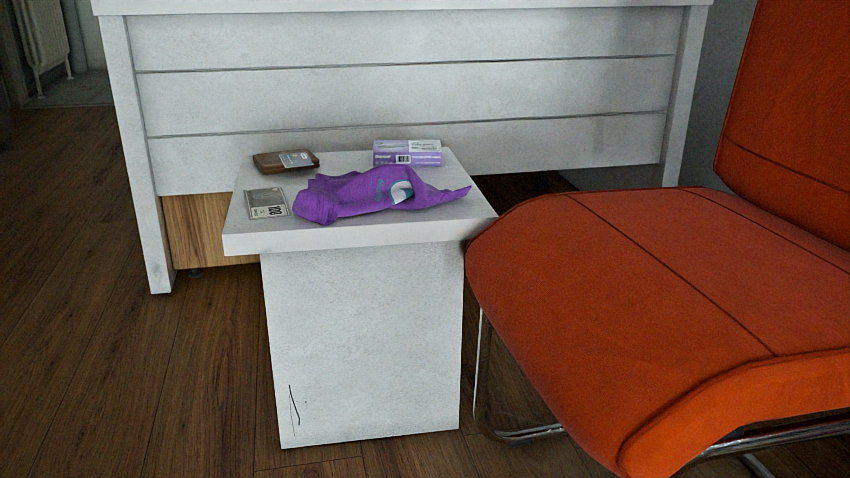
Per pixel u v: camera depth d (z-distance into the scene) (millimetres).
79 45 4554
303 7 1475
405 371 1161
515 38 1639
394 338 1128
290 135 1625
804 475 1134
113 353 1467
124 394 1334
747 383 596
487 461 1163
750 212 944
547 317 770
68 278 1794
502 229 967
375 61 1593
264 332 1547
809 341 637
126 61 1452
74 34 4509
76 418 1266
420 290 1097
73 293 1717
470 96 1677
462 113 1692
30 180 2531
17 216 2199
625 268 767
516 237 926
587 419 645
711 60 1923
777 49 917
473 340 1517
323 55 1562
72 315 1616
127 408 1294
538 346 747
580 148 1801
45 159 2777
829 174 840
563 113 1748
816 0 854
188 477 1127
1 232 2077
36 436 1220
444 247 1072
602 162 1833
